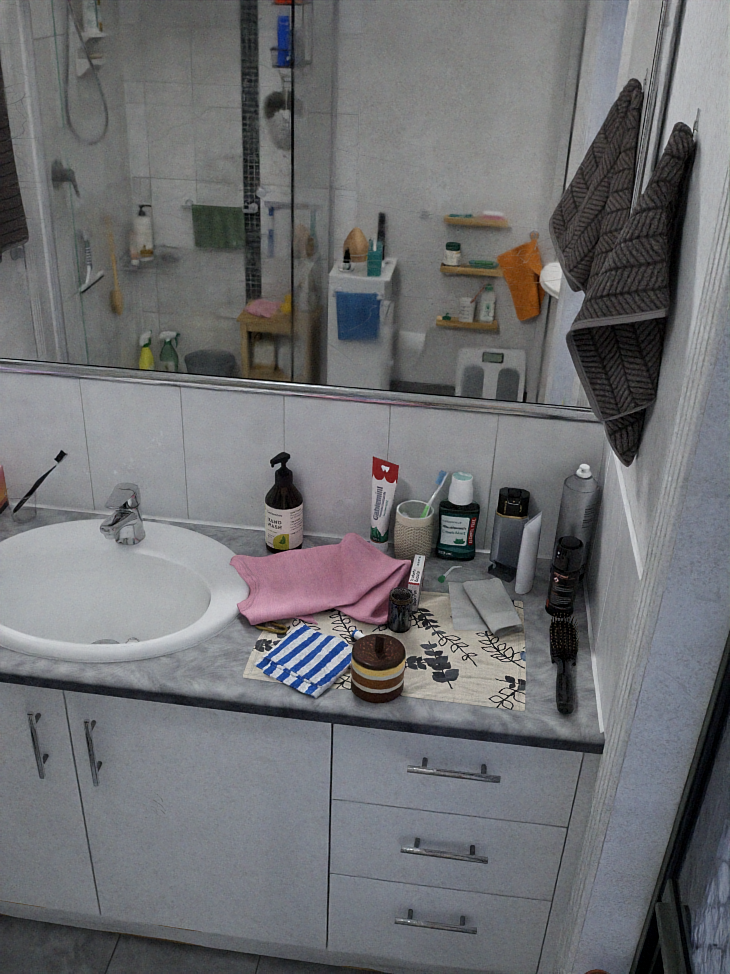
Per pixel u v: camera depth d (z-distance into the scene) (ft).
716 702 4.136
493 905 5.653
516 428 5.848
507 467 5.983
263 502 6.336
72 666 5.151
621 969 5.147
